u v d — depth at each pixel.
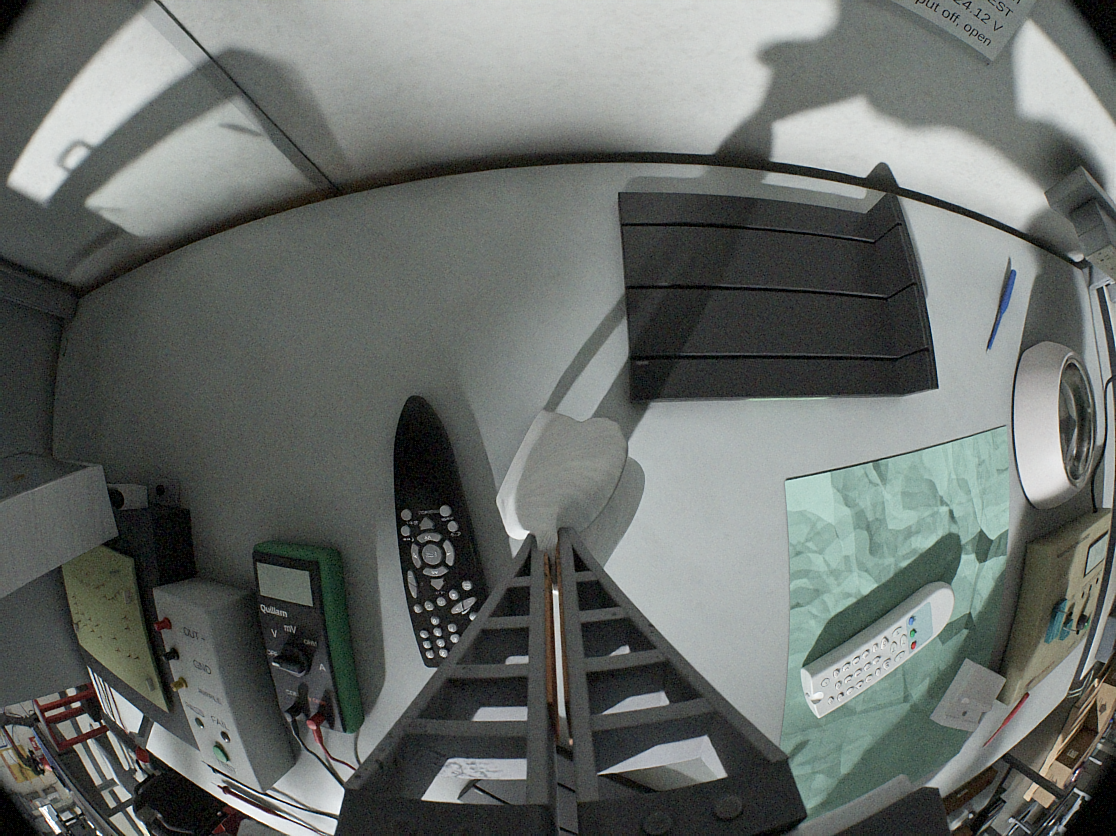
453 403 0.336
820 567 0.298
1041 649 0.200
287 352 0.354
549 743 0.063
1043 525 0.264
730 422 0.316
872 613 0.287
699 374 0.308
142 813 0.329
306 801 0.312
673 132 0.323
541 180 0.347
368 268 0.353
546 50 0.235
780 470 0.309
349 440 0.341
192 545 0.346
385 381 0.342
